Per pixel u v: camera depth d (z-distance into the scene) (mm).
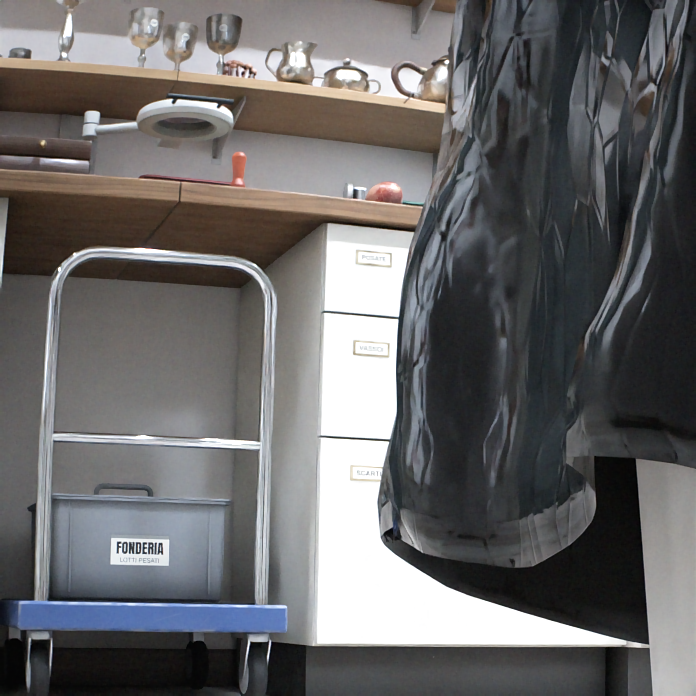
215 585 2405
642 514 421
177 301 2848
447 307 377
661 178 250
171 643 2833
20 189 2122
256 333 2740
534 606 509
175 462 2843
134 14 2584
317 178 2974
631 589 519
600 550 513
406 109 2786
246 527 2759
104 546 2327
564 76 340
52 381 2163
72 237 2430
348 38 3006
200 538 2394
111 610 2191
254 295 2767
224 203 2259
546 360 345
